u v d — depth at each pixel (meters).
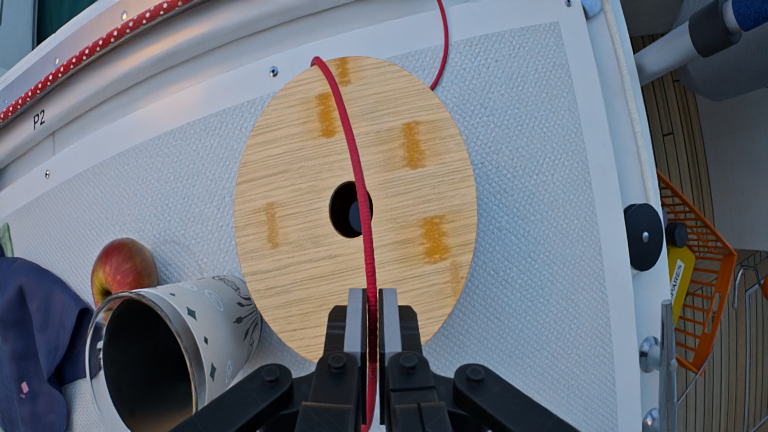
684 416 1.244
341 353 0.128
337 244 0.249
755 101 0.938
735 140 1.072
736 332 1.259
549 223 0.362
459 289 0.252
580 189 0.364
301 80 0.248
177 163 0.348
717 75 0.623
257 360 0.350
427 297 0.251
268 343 0.351
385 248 0.250
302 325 0.247
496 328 0.360
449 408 0.117
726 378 1.256
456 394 0.117
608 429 0.364
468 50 0.360
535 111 0.362
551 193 0.363
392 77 0.251
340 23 0.400
